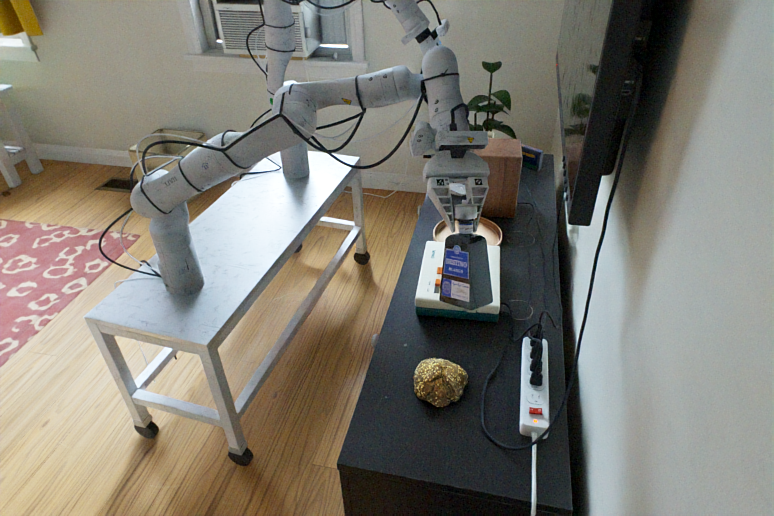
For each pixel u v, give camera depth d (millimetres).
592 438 988
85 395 1813
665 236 689
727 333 485
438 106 1020
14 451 1650
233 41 2505
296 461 1588
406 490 999
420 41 1625
